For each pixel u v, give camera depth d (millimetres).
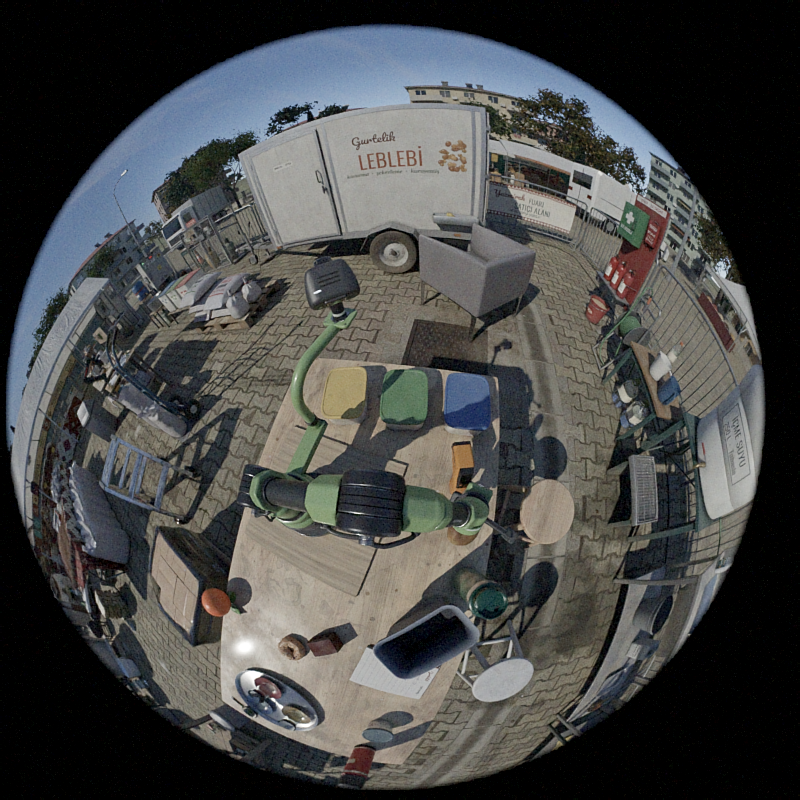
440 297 2151
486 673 448
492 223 3322
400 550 532
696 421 480
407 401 661
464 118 783
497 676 426
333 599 476
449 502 247
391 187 1623
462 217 1759
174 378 2192
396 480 207
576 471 1207
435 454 647
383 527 182
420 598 461
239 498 319
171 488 1474
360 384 708
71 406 2040
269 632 415
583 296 2070
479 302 1421
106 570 786
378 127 1019
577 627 656
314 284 328
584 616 685
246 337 2258
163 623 762
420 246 1562
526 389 1560
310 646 366
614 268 1290
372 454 659
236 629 408
